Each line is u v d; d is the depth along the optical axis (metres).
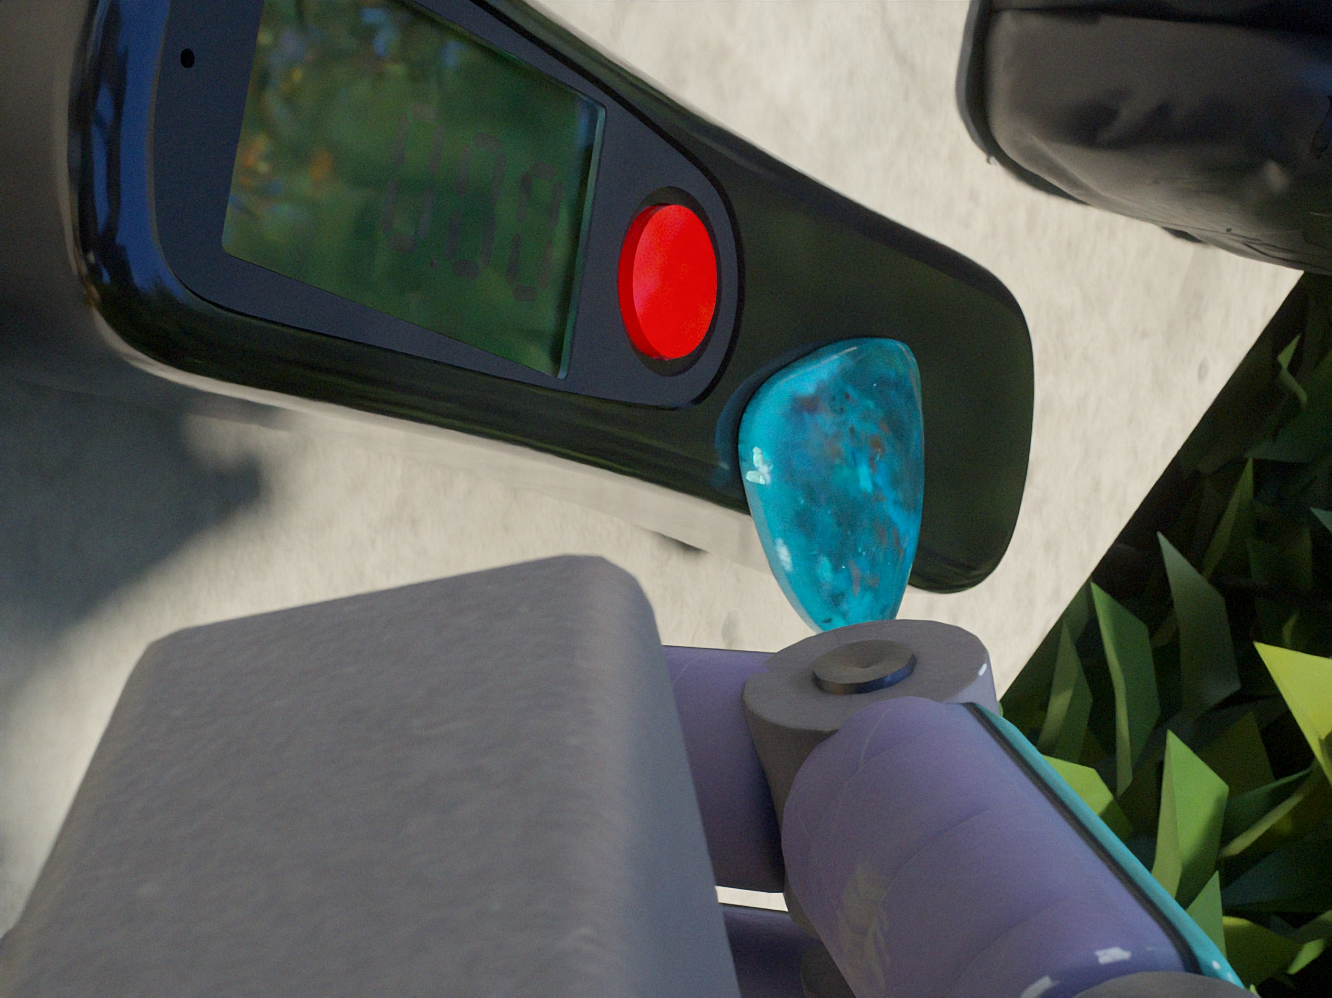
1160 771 0.816
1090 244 0.358
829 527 0.237
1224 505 0.832
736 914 0.124
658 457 0.222
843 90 0.294
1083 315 0.360
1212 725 0.787
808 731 0.107
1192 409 0.401
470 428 0.201
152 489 0.212
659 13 0.260
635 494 0.232
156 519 0.213
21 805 0.205
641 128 0.217
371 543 0.237
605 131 0.212
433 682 0.057
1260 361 0.842
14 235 0.167
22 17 0.167
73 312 0.168
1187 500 0.932
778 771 0.110
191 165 0.170
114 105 0.163
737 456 0.232
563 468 0.217
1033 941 0.086
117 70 0.164
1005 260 0.336
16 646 0.202
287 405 0.185
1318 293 0.872
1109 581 0.903
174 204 0.169
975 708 0.107
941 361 0.267
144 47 0.165
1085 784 0.514
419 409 0.194
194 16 0.169
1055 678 0.629
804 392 0.235
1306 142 0.281
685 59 0.266
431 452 0.216
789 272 0.239
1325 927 0.532
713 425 0.228
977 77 0.321
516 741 0.053
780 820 0.111
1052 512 0.363
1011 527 0.285
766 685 0.112
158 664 0.061
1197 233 0.366
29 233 0.166
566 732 0.053
